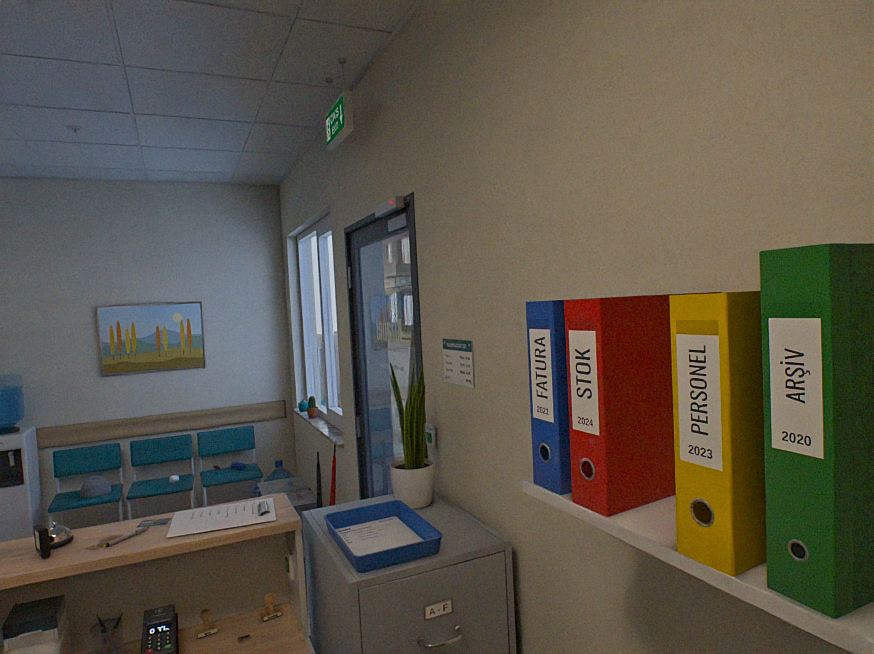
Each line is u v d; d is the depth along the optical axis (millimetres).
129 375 4210
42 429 3958
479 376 1734
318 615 1732
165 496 4322
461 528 1658
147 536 1557
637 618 1172
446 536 1606
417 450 1880
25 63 2209
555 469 915
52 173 3892
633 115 1096
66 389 4038
